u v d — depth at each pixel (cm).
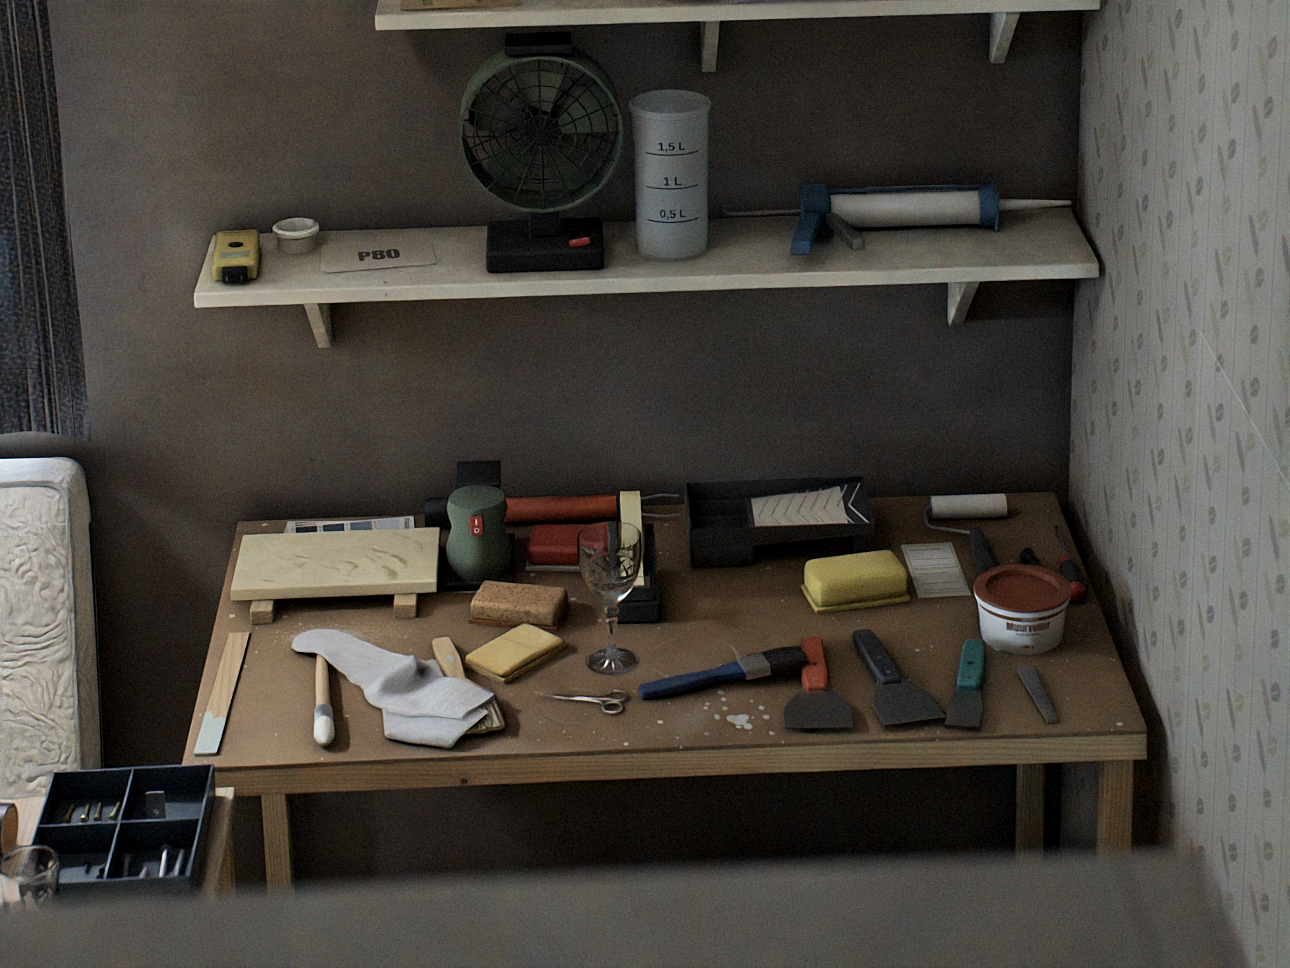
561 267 353.8
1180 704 319.2
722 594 358.3
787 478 376.7
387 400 377.9
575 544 364.7
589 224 361.6
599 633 349.3
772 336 377.8
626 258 358.2
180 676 389.4
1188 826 317.2
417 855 400.3
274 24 360.5
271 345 374.6
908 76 367.1
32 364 365.8
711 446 382.5
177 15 359.5
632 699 334.1
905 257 357.1
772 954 61.4
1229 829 297.0
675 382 379.2
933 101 368.3
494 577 361.0
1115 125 345.7
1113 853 332.7
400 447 380.2
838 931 62.2
